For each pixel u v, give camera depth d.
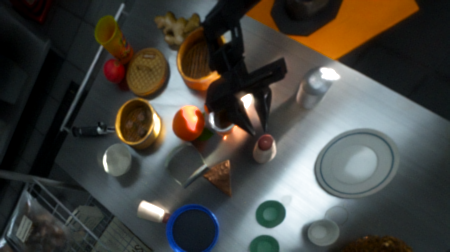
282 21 0.783
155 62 0.788
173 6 0.774
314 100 0.616
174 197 0.846
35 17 1.953
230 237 0.785
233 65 0.420
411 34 1.105
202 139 0.783
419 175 0.586
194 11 0.751
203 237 0.816
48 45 1.729
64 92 1.933
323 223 0.666
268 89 0.453
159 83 0.796
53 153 2.060
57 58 1.924
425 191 0.585
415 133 0.580
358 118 0.621
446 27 1.055
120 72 0.825
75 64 1.863
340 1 0.717
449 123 0.554
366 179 0.626
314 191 0.679
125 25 0.846
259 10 0.812
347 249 0.600
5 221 2.379
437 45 1.074
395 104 0.589
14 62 1.851
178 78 0.794
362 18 0.708
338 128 0.641
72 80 1.890
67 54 1.882
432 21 1.071
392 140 0.587
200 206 0.794
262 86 0.430
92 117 0.942
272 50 0.680
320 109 0.652
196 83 0.727
